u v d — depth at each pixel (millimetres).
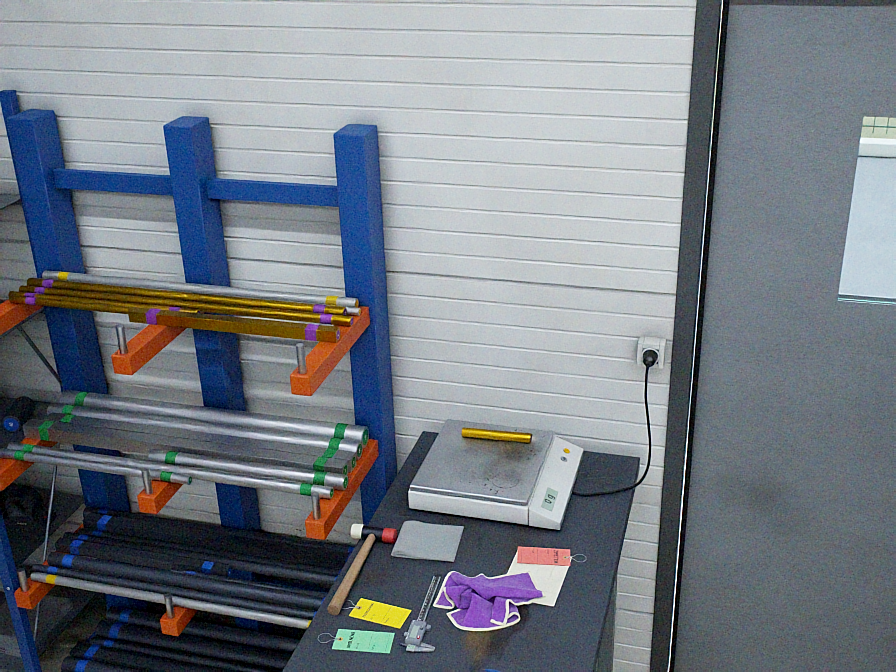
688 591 3075
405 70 2583
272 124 2741
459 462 2680
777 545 2930
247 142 2783
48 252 2968
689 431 2835
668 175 2518
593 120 2511
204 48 2702
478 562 2438
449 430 2822
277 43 2643
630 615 3100
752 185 2529
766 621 3046
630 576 3044
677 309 2649
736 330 2696
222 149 2814
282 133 2744
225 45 2683
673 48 2392
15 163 2955
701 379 2779
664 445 2830
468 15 2485
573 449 2789
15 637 3333
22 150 2846
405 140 2661
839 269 2558
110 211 2992
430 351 2903
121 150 2897
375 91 2627
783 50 2383
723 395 2782
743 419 2796
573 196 2604
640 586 3046
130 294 2833
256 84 2706
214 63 2713
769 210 2544
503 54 2502
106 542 3169
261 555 3113
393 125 2652
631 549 3000
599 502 2637
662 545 2959
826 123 2424
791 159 2479
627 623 3115
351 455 2789
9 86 2907
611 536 2512
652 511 2928
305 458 2782
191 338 3104
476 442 2764
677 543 2971
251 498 3235
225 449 2834
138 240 3008
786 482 2840
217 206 2853
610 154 2534
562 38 2449
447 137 2628
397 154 2683
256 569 3043
